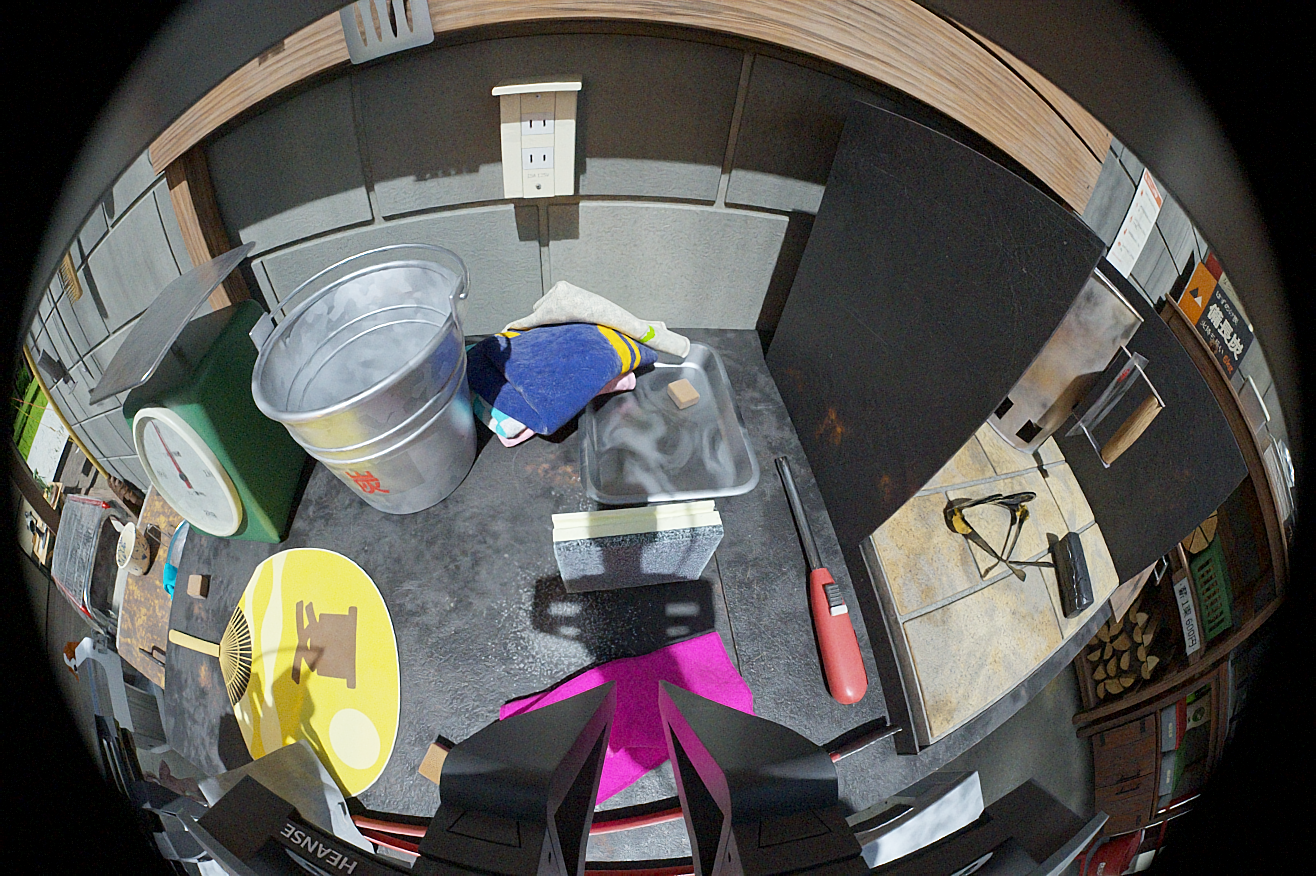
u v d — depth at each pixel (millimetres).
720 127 339
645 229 431
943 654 256
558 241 426
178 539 380
